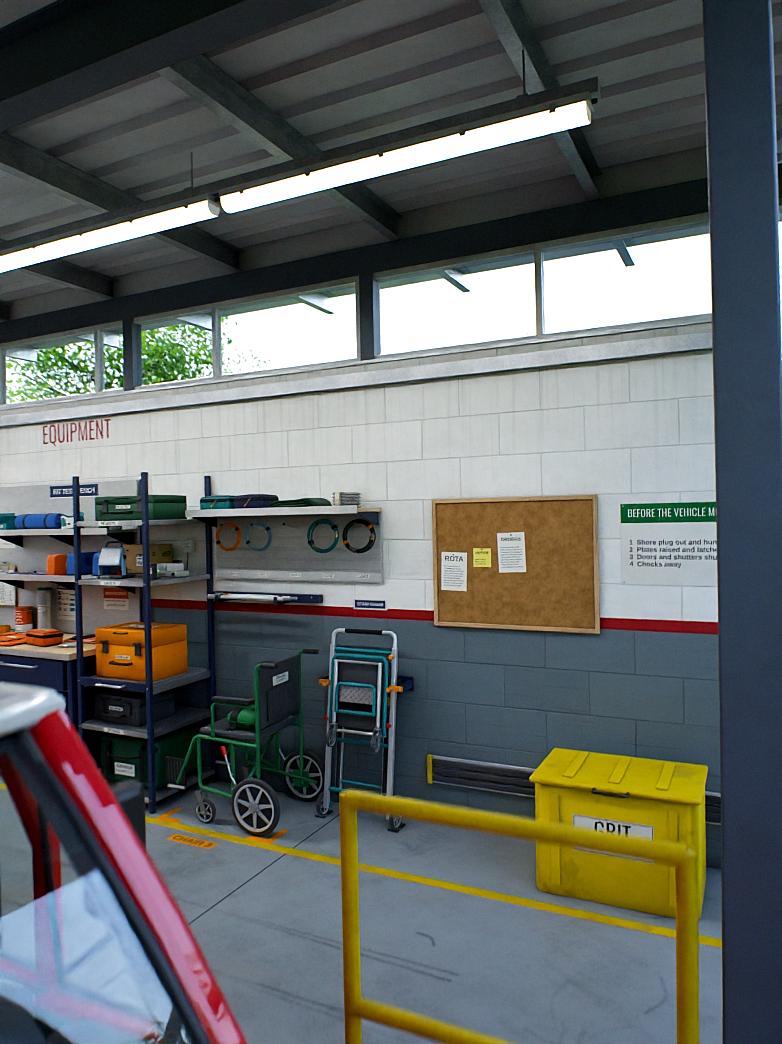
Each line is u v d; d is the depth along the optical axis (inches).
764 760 54.89
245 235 178.60
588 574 148.47
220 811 171.77
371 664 163.93
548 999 102.52
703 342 137.12
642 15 101.06
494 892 132.23
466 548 160.00
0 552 227.92
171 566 184.05
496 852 148.01
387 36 105.96
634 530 144.84
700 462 139.45
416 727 166.48
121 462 205.76
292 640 181.07
